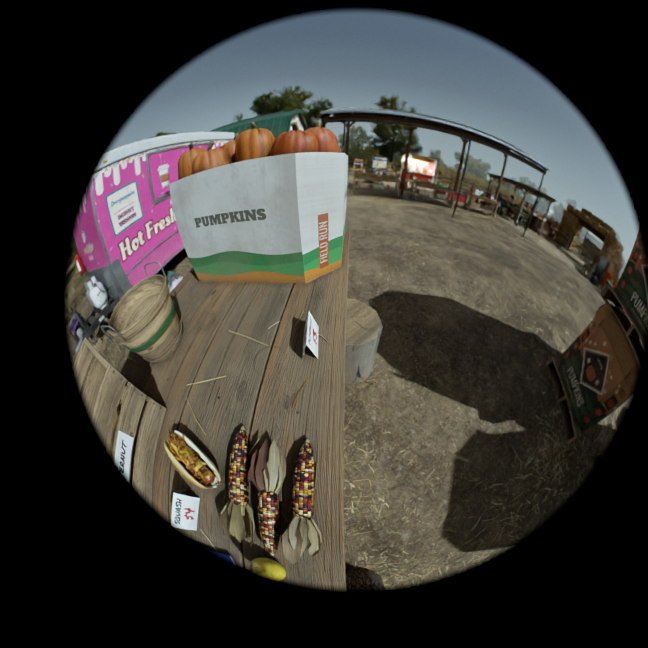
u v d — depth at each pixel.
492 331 1.755
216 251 0.573
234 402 0.346
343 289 0.685
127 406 0.143
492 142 3.505
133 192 0.935
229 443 0.272
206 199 0.441
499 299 2.209
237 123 3.589
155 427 0.207
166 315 0.359
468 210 6.938
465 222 5.142
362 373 1.219
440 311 1.948
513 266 3.140
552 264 3.931
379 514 0.616
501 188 18.808
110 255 0.822
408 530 0.508
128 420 0.130
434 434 1.019
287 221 0.527
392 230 3.672
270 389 0.388
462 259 2.996
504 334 1.726
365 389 1.274
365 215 4.343
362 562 0.313
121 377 0.152
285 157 0.401
